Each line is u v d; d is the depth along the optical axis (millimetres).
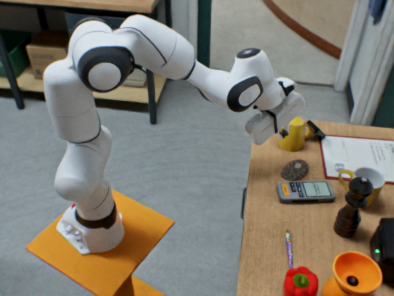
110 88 917
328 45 3758
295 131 1431
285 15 4187
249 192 1338
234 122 3041
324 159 1450
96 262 1297
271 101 1195
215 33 4071
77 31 959
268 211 1281
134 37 925
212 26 4182
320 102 3235
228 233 2311
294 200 1295
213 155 2778
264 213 1275
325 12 3666
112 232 1312
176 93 3308
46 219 2372
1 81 3128
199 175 2640
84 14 2525
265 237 1210
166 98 3257
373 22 2620
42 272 2122
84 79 889
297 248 1183
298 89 3365
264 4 4587
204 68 1183
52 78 938
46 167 2682
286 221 1253
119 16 2714
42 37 3082
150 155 2773
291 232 1223
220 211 2426
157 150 2810
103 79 887
